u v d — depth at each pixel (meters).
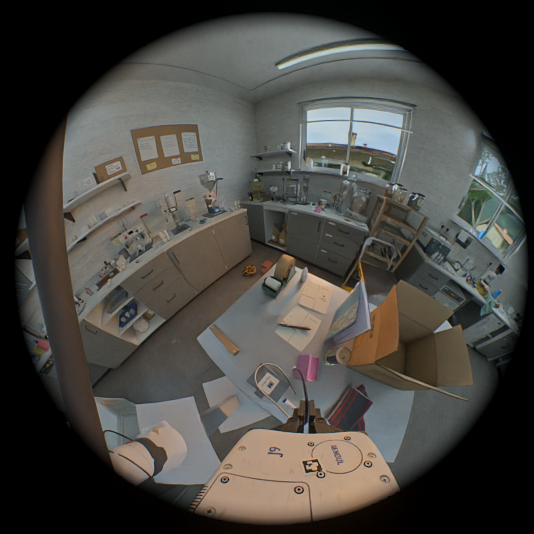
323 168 1.383
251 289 0.540
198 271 1.280
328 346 0.336
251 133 1.378
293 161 1.531
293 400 0.218
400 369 0.198
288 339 0.368
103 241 0.536
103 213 0.408
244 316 0.440
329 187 1.469
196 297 1.466
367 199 0.985
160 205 0.999
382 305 0.269
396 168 0.736
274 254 2.148
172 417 0.138
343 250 1.331
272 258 2.062
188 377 0.721
